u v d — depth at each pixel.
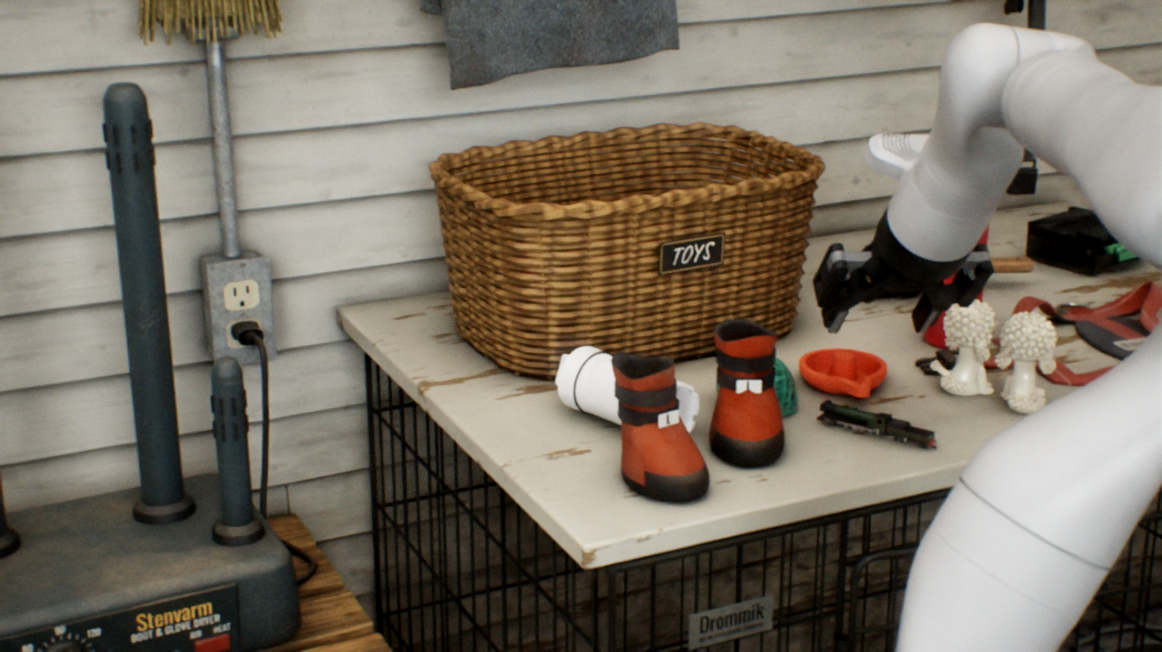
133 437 1.674
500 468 1.349
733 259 1.550
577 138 1.700
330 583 1.624
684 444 1.291
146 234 1.457
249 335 1.613
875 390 1.503
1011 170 1.218
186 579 1.441
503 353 1.533
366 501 1.815
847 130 1.943
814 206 1.956
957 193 1.229
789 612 2.089
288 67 1.633
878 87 1.950
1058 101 1.007
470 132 1.738
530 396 1.487
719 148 1.748
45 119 1.546
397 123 1.702
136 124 1.425
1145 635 2.366
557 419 1.438
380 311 1.704
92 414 1.651
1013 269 1.762
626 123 1.815
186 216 1.628
